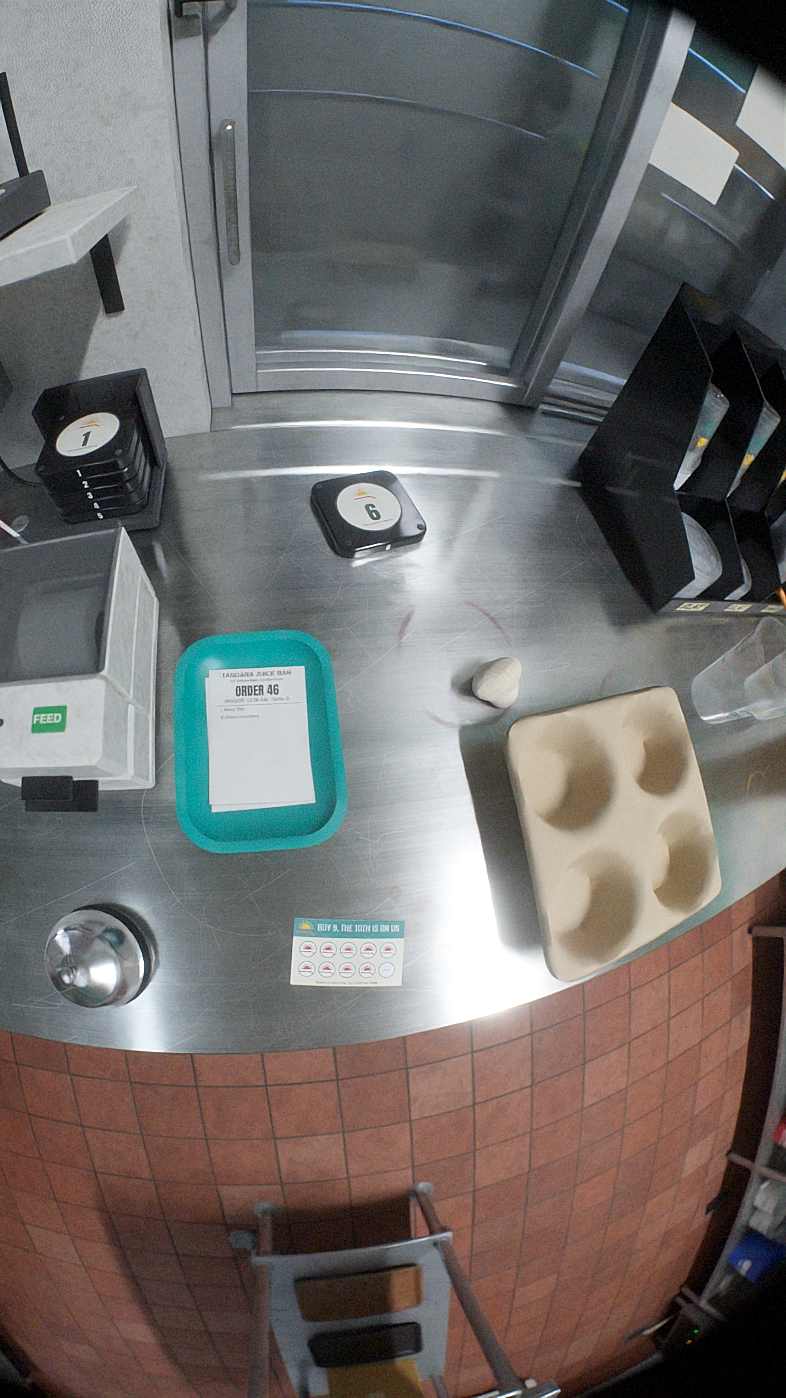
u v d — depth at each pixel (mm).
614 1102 837
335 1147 836
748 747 360
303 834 310
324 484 431
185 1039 262
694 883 278
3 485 450
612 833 283
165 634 380
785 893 1073
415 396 525
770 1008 878
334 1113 886
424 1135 850
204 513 431
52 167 156
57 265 133
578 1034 958
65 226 130
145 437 389
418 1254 497
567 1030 967
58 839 313
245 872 313
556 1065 921
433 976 287
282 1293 426
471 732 359
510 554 429
